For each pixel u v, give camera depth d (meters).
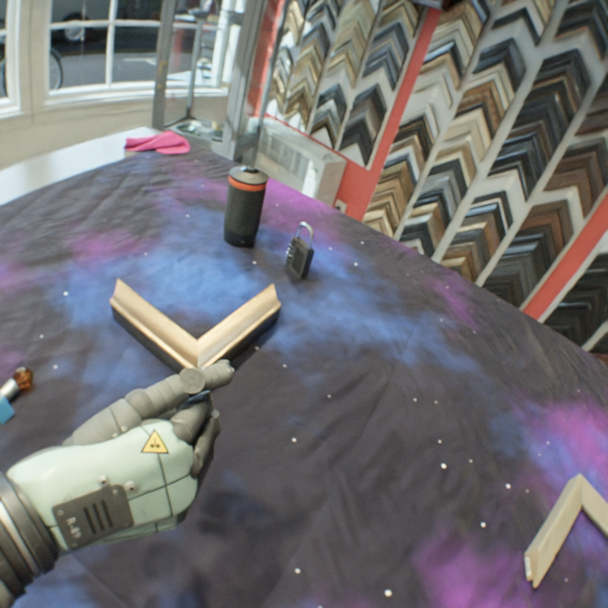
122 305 0.423
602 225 1.265
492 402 0.508
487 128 1.446
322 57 1.891
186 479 0.190
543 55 1.159
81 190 0.619
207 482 0.328
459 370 0.539
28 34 1.209
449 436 0.445
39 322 0.393
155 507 0.177
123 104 1.887
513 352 0.610
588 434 0.508
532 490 0.409
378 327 0.561
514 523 0.369
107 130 1.935
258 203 0.566
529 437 0.475
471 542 0.343
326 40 1.821
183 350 0.409
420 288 0.672
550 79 1.173
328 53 1.873
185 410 0.210
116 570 0.243
